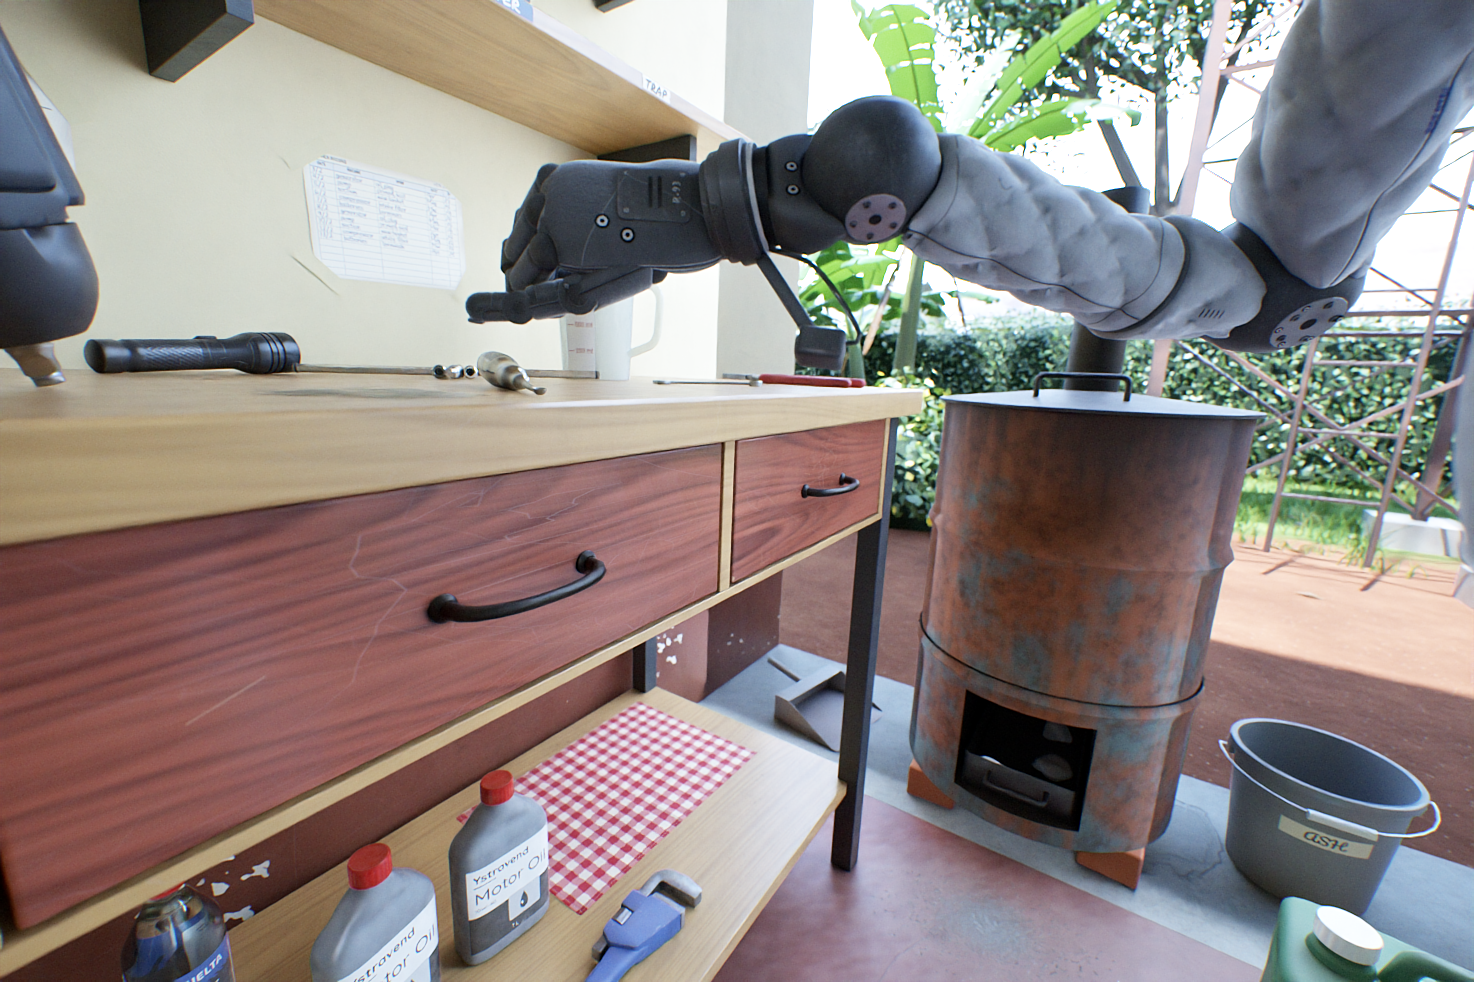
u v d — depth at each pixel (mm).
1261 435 6276
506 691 395
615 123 944
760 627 1896
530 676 410
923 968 937
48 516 195
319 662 297
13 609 211
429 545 336
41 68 555
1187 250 361
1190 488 954
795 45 1585
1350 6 261
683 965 743
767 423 567
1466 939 1023
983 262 338
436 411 298
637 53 1143
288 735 290
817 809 1015
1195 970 949
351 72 761
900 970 933
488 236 946
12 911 237
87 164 588
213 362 586
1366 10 258
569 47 721
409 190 838
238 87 673
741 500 605
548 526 404
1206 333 398
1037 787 1124
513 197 972
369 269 810
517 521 383
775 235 328
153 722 247
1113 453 955
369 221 802
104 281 609
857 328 322
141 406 242
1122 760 1051
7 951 222
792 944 969
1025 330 7485
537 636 410
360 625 311
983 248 326
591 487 432
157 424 213
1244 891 1104
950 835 1210
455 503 346
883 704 1685
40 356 316
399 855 892
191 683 256
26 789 220
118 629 235
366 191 793
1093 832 1082
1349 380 5759
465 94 859
